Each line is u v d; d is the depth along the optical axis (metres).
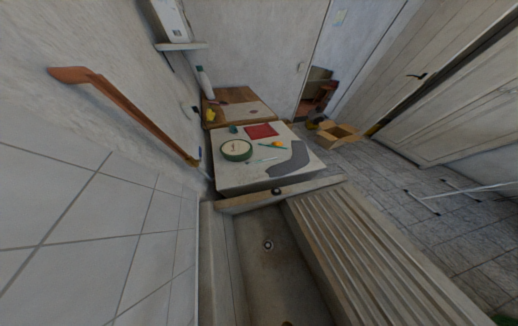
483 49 1.138
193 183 0.432
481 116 1.046
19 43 0.128
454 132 1.196
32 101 0.124
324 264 0.395
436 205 1.195
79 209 0.126
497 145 1.034
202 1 0.894
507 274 0.847
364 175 1.459
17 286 0.084
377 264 0.355
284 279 0.515
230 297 0.330
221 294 0.287
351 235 0.411
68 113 0.149
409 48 1.212
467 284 0.814
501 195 1.264
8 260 0.084
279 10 1.022
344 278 0.363
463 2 0.905
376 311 0.313
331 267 0.383
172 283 0.207
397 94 1.378
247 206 0.523
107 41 0.248
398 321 0.295
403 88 1.320
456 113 1.153
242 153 0.557
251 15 1.010
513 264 0.884
